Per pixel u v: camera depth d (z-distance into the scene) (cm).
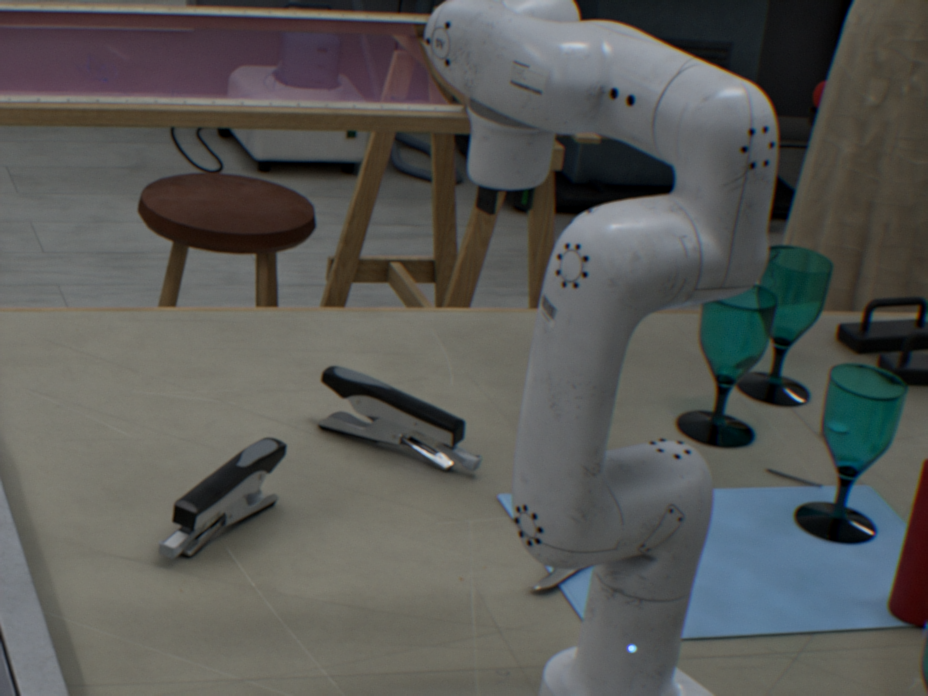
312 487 224.3
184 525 208.2
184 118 358.3
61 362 246.9
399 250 537.0
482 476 228.7
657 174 573.5
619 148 568.6
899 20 390.4
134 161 580.6
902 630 204.9
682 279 155.5
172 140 597.5
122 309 260.9
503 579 209.9
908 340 256.8
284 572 208.7
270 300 426.9
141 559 209.3
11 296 496.7
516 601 206.3
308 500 221.7
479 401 244.8
